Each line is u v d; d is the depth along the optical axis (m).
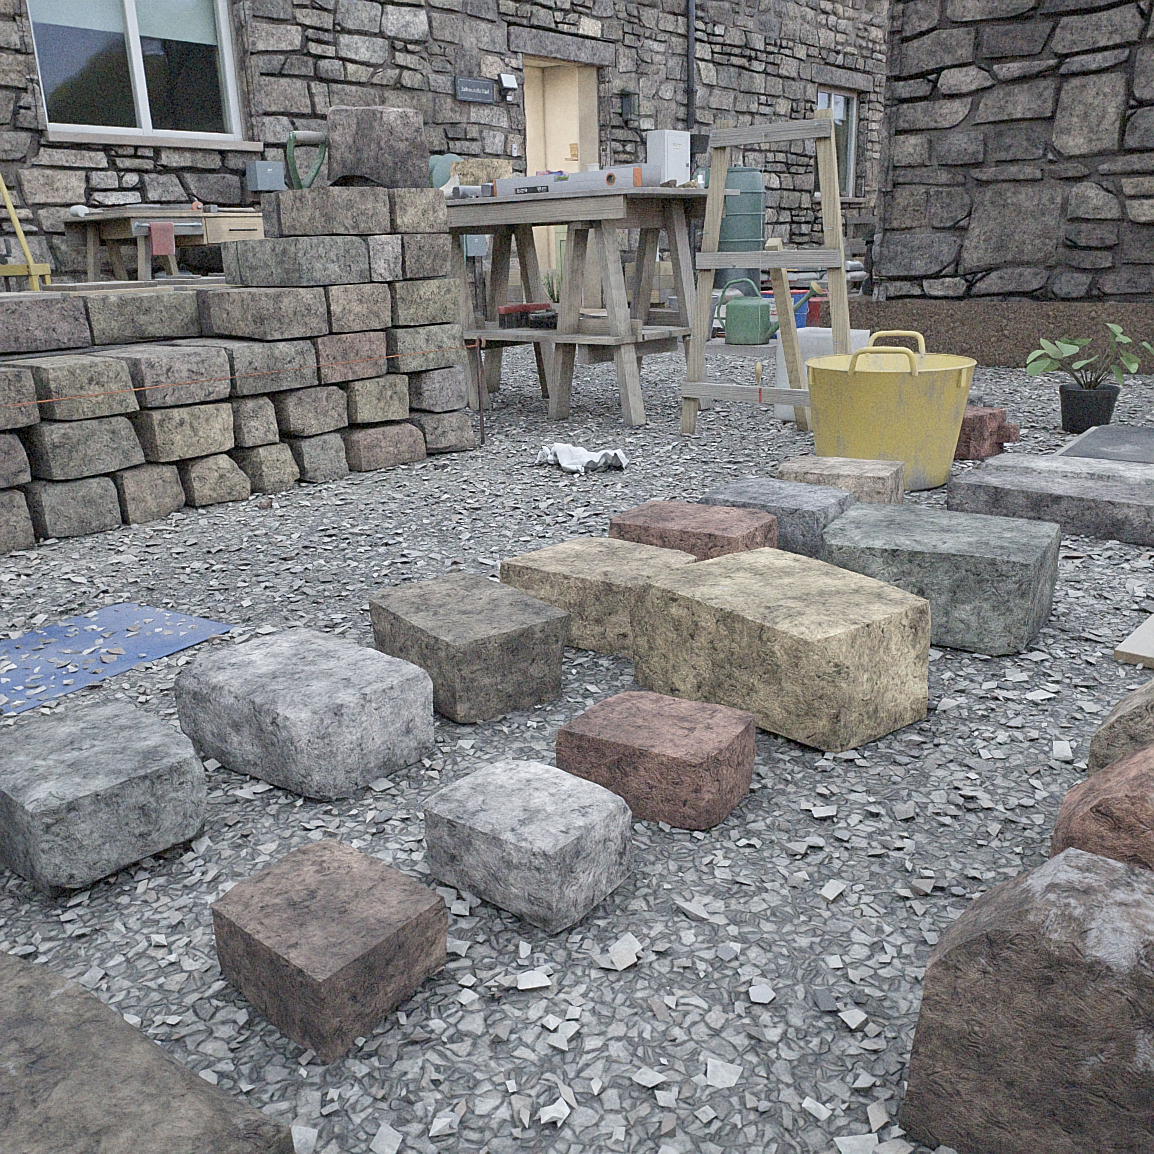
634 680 1.478
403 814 1.156
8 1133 0.535
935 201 4.746
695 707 1.197
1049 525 1.641
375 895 0.882
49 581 2.038
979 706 1.362
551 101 10.911
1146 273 4.294
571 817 0.970
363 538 2.278
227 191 6.665
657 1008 0.843
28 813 0.986
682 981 0.879
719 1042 0.811
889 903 0.975
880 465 2.245
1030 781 1.175
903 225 4.867
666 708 1.197
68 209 5.959
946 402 2.434
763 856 1.056
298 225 2.905
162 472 2.496
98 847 1.014
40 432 2.298
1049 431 3.199
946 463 2.525
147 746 1.088
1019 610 1.503
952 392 2.432
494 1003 0.865
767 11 10.849
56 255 5.977
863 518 1.714
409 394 3.141
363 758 1.207
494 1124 0.747
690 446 3.167
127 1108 0.550
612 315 3.438
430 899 0.877
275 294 2.683
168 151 6.331
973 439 2.816
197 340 2.809
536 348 4.211
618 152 9.472
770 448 3.087
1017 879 0.715
